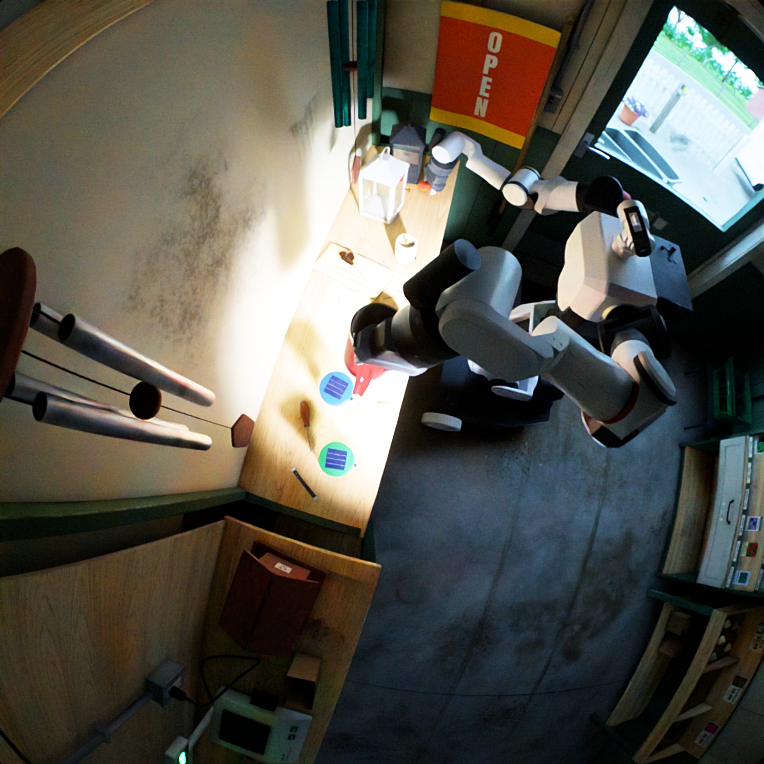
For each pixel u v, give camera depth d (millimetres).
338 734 1272
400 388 991
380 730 1291
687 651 1098
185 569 638
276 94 467
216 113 354
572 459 1740
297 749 620
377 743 1256
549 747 1183
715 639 752
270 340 908
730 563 949
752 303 1215
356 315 565
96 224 252
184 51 223
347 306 1048
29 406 217
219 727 599
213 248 508
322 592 823
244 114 416
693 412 1831
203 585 749
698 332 1797
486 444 1752
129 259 326
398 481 1696
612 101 820
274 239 731
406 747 1246
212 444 704
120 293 330
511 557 1603
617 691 1296
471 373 1666
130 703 338
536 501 1681
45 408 133
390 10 688
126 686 344
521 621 1503
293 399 974
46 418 130
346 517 898
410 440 1748
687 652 1092
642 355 342
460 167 1429
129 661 378
